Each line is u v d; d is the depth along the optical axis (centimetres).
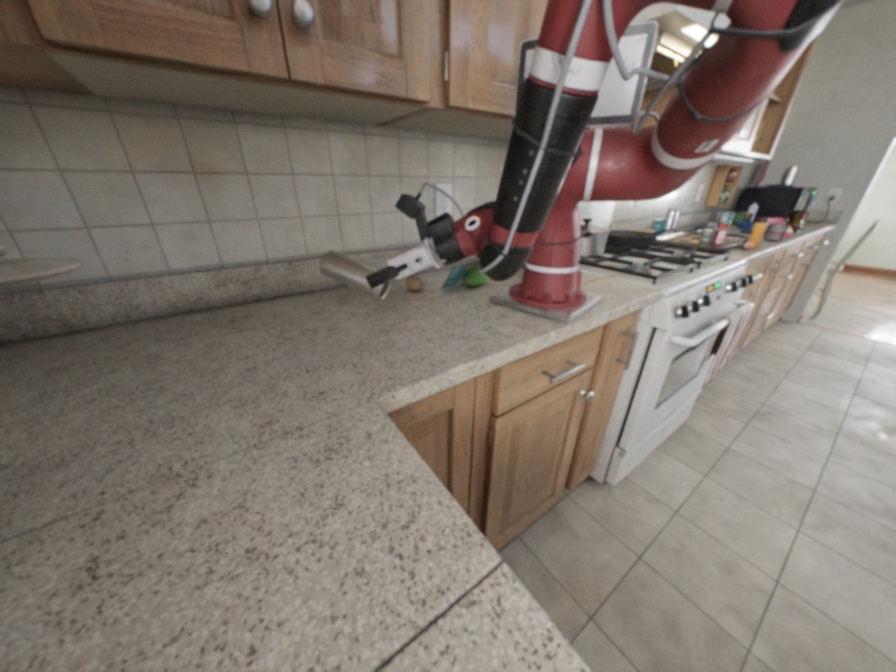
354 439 40.8
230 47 47.6
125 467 36.7
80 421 43.8
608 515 127.3
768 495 135.5
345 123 87.2
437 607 24.6
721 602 100.8
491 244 53.2
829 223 269.6
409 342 65.8
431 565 27.3
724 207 273.8
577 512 128.4
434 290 98.1
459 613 24.3
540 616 24.1
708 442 163.4
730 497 134.6
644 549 115.4
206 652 22.2
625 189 61.7
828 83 255.7
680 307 99.3
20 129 57.8
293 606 24.7
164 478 35.4
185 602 24.9
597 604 100.3
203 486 34.4
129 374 54.7
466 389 68.2
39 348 63.2
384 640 22.8
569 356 85.3
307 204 88.9
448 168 109.9
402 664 21.7
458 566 27.3
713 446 160.9
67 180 63.0
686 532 121.1
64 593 25.4
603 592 103.2
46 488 34.2
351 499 33.0
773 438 166.0
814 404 191.7
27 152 59.1
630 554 113.8
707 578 106.9
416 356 60.5
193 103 67.0
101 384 51.9
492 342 65.9
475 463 81.0
